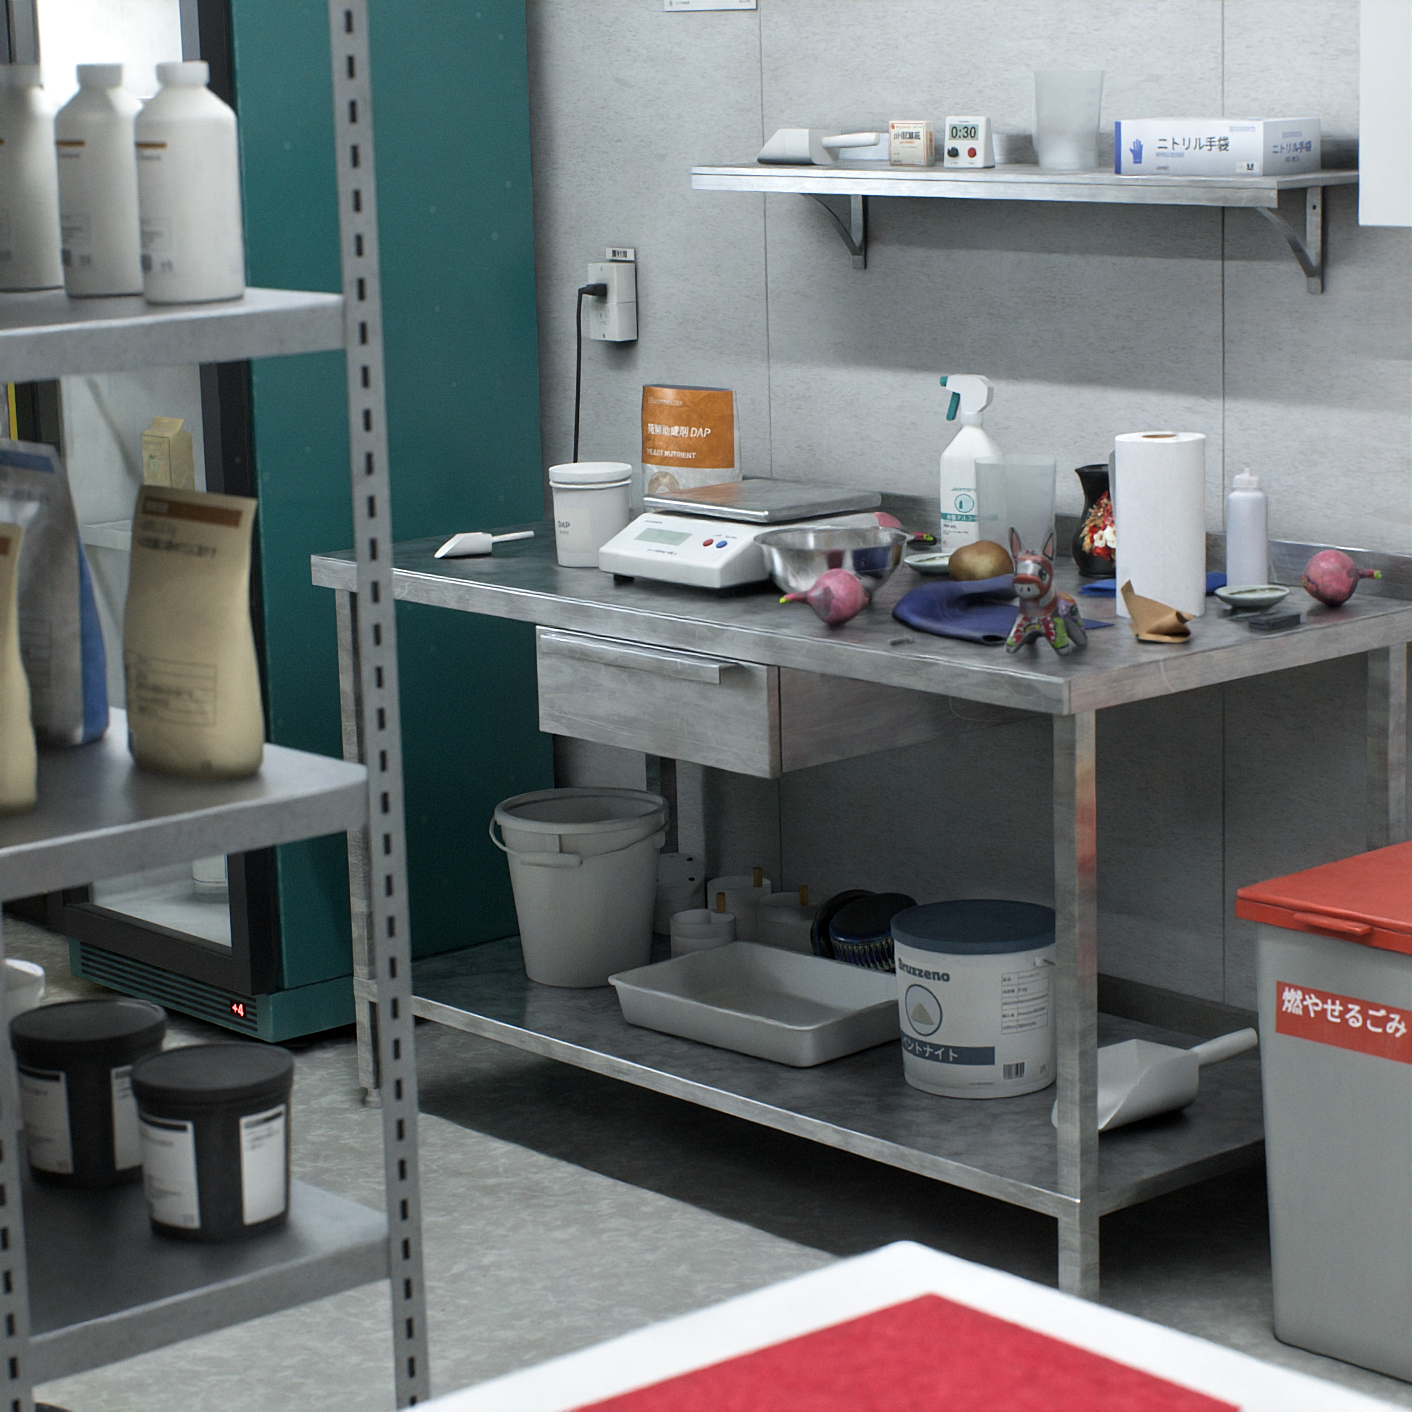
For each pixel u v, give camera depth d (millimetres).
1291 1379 2448
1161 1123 4745
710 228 5766
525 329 6008
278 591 5748
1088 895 4394
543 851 5423
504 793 6104
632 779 6123
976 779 5496
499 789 6096
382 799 3324
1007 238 5279
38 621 3478
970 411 5164
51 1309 3225
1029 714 5046
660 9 5778
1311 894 4387
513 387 6007
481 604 5137
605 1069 5131
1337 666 4933
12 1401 3142
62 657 3473
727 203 5727
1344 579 4707
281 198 5657
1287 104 4854
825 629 4672
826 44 5504
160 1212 3398
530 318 6012
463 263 5907
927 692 4908
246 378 5672
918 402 5469
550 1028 5265
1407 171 4525
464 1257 4921
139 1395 4463
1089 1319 2569
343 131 3203
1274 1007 4426
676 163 5804
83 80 3325
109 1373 4538
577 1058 5176
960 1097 4876
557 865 5389
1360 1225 4389
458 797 6040
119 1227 3438
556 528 5259
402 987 3368
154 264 3232
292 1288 3331
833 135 5358
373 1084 5585
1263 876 5090
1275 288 4916
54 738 3494
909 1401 2418
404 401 5864
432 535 5935
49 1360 3166
